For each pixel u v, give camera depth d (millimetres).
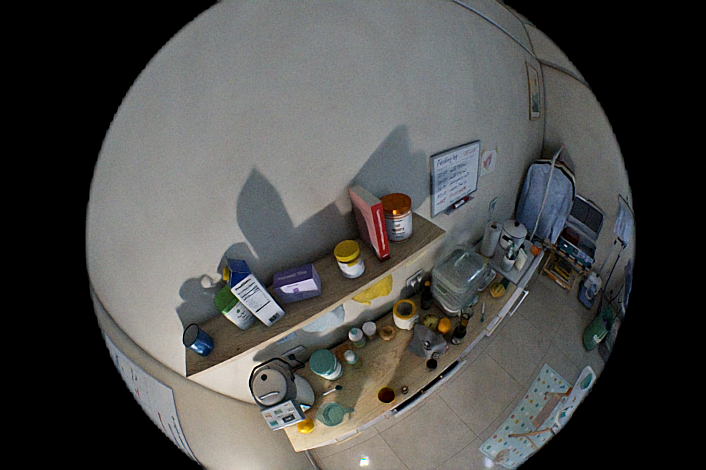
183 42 132
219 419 581
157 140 256
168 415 259
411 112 583
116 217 235
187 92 246
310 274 532
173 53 136
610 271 954
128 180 235
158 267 382
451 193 896
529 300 1643
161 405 266
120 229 256
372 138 568
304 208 572
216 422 540
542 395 846
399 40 415
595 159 870
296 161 491
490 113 789
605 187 850
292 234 592
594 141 768
